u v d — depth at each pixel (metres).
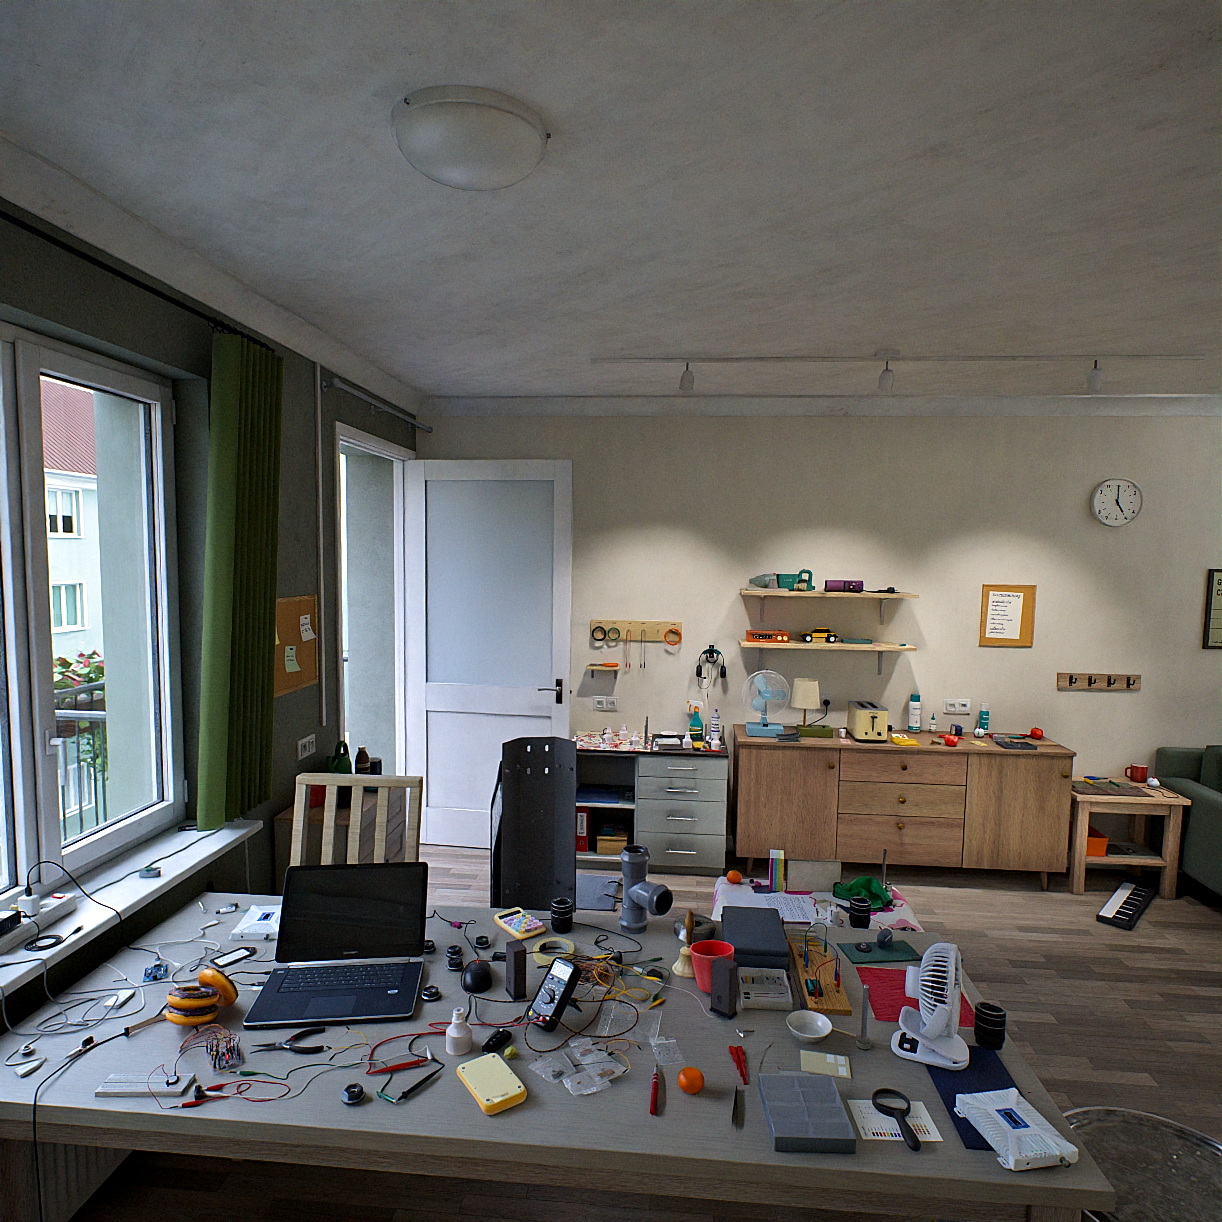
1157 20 1.351
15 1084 1.566
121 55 1.490
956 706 4.674
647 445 4.717
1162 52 1.436
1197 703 4.561
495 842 3.032
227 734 2.688
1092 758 4.639
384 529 4.832
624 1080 1.605
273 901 2.397
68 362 2.225
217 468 2.598
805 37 1.409
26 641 2.130
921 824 4.324
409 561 4.757
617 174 1.928
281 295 2.886
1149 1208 1.426
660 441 4.708
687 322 3.144
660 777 4.433
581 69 1.512
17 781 2.128
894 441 4.589
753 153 1.818
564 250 2.417
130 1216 2.145
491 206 2.117
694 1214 2.179
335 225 2.256
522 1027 1.780
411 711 4.834
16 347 2.065
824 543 4.673
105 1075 1.597
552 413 4.737
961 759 4.275
